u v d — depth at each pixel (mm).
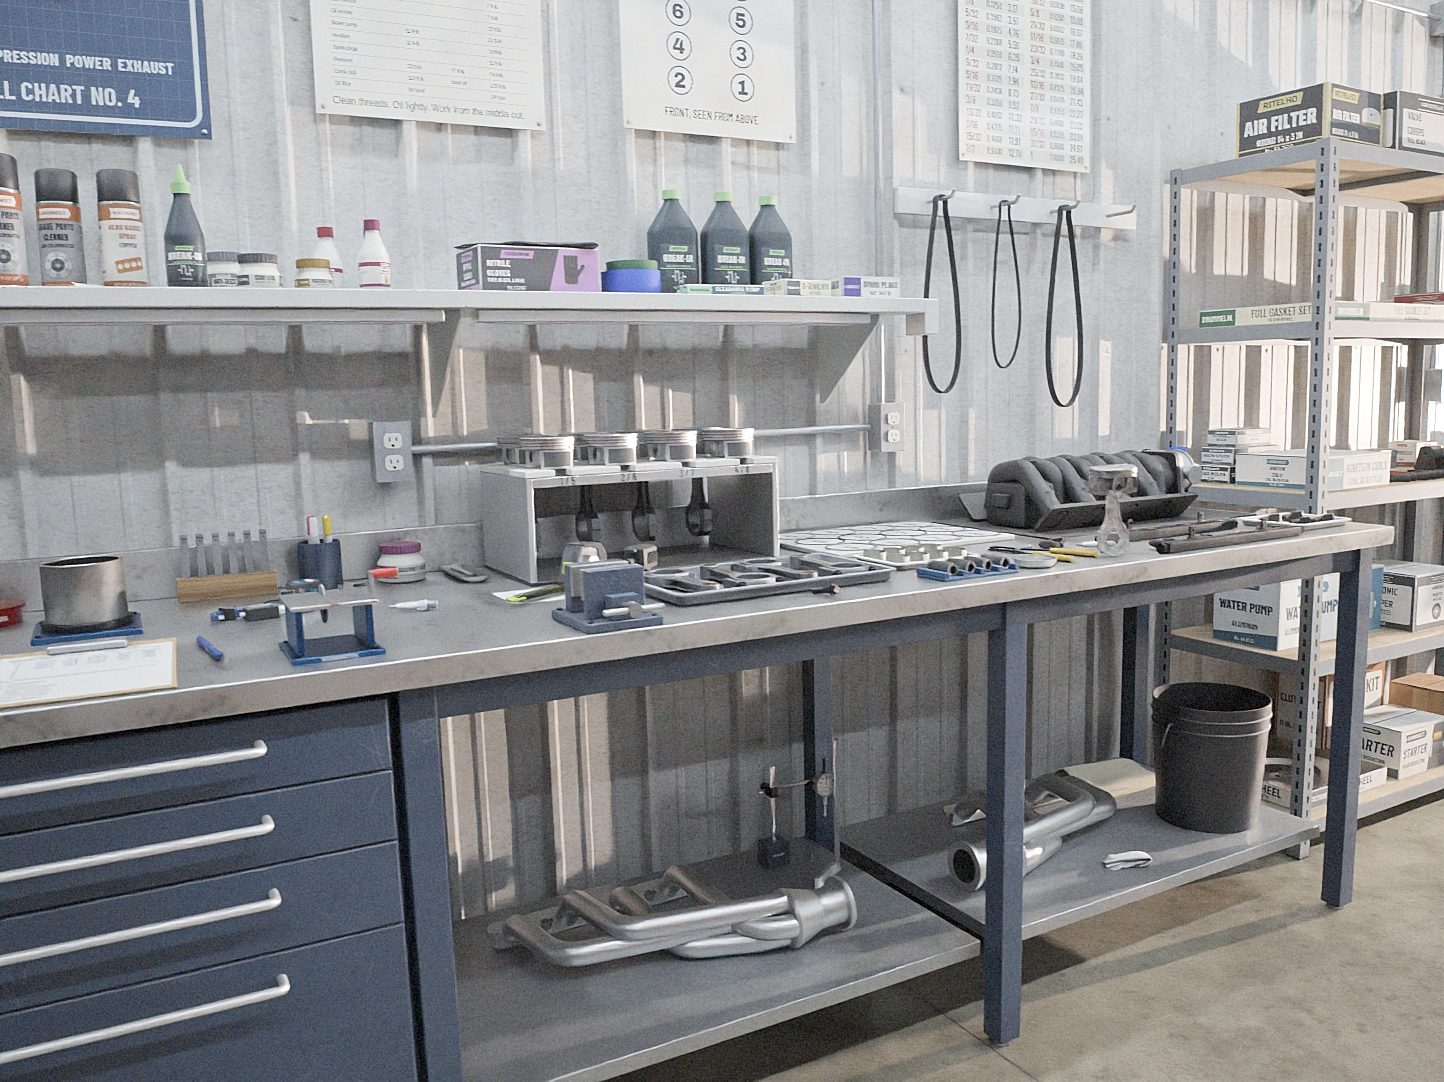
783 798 2737
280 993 1442
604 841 2517
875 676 2831
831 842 2693
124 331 1957
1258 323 3000
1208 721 2597
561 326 2338
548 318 2048
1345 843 2628
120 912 1376
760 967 2094
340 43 2053
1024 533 2528
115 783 1358
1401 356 3758
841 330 2533
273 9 1996
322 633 1662
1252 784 2631
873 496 2718
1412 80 3636
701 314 2194
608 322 2112
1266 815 2741
